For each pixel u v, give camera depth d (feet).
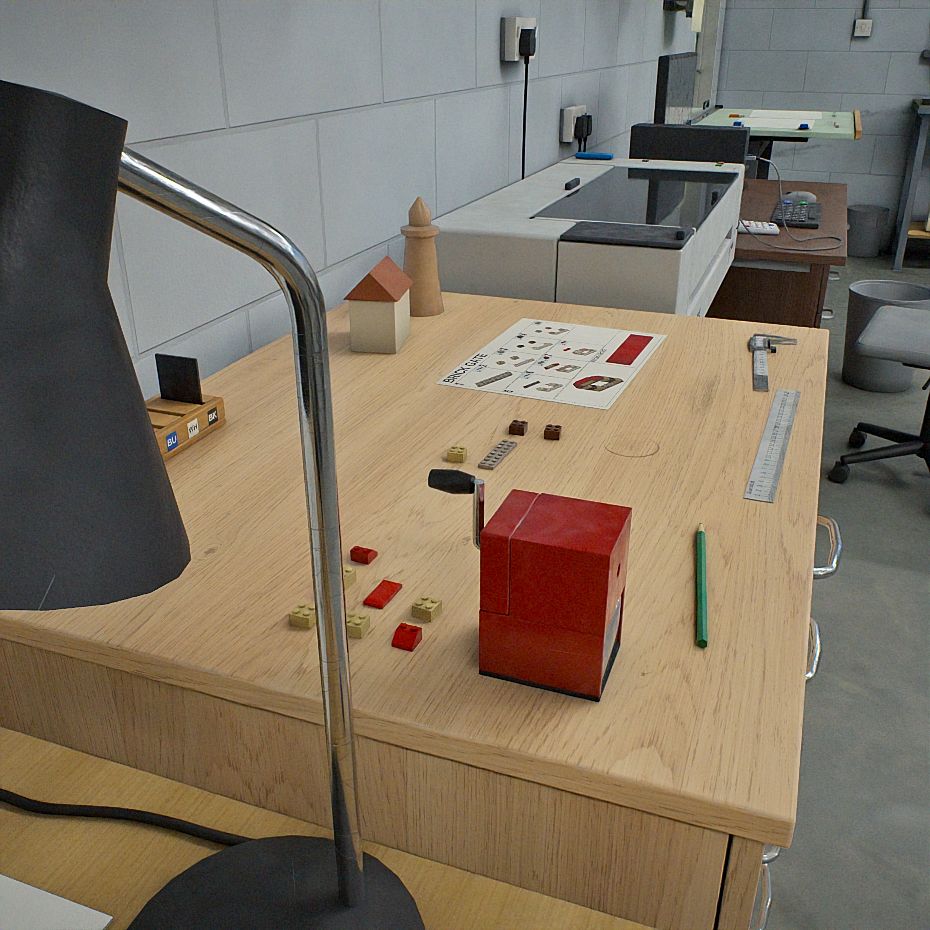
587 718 1.853
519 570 1.833
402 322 4.006
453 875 1.747
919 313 9.195
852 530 8.301
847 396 11.323
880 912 4.705
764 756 1.755
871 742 5.833
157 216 3.450
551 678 1.913
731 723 1.839
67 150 0.866
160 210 1.001
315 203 4.514
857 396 11.323
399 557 2.417
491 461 2.927
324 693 1.409
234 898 1.608
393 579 2.321
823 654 6.656
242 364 3.803
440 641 2.086
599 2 8.985
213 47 3.606
